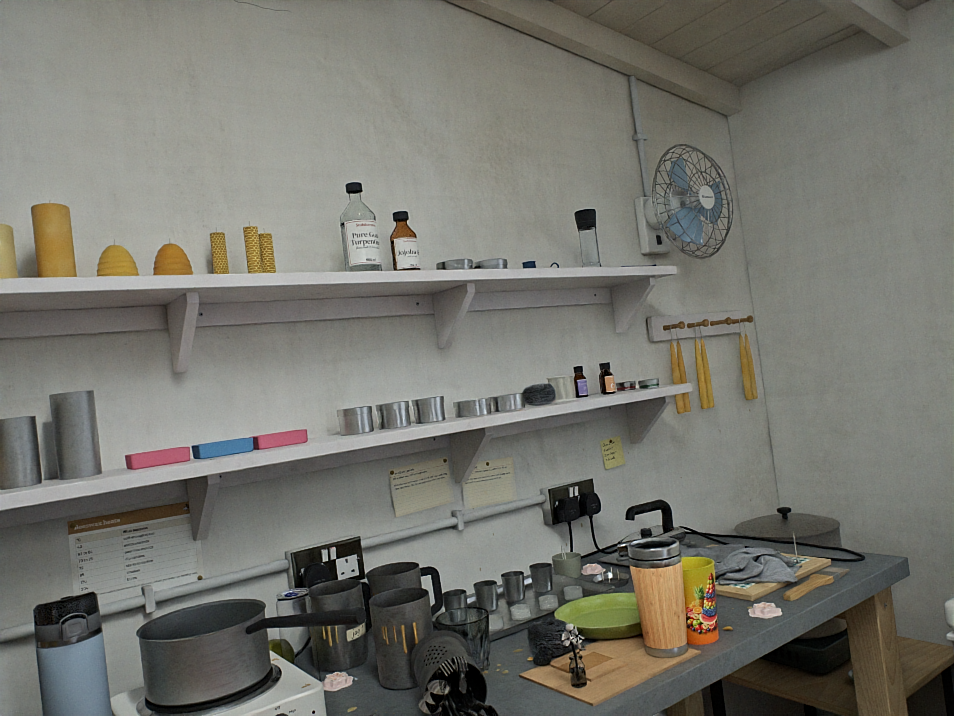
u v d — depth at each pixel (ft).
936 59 6.292
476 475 5.661
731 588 4.765
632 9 6.458
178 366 4.328
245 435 4.689
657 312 7.043
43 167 4.174
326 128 5.214
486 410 5.220
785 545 5.754
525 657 4.147
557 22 6.369
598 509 6.052
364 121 5.397
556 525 6.086
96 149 4.343
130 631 4.211
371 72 5.468
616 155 6.913
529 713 3.455
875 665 5.000
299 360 4.943
